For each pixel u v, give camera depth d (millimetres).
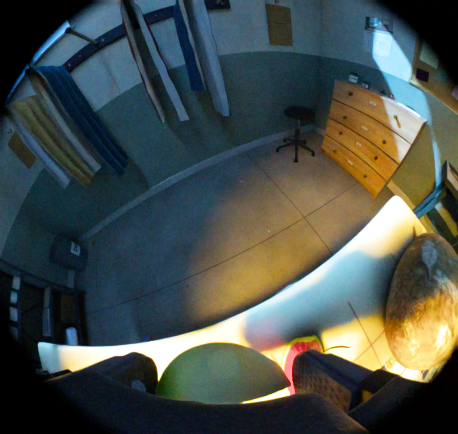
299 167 1437
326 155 1493
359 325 93
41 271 618
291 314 121
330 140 1257
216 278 979
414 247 82
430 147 436
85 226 1311
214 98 947
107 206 1346
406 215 139
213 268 1023
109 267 1143
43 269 659
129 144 1037
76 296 823
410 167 737
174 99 678
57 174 521
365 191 1135
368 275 119
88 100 534
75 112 389
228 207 1299
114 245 1290
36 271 541
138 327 801
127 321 828
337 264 138
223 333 121
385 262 119
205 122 1249
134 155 1142
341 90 781
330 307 115
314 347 78
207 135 1372
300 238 1034
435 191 449
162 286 990
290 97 1330
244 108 1283
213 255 1079
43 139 313
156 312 872
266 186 1360
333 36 573
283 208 1200
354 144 999
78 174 665
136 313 871
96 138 598
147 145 1144
